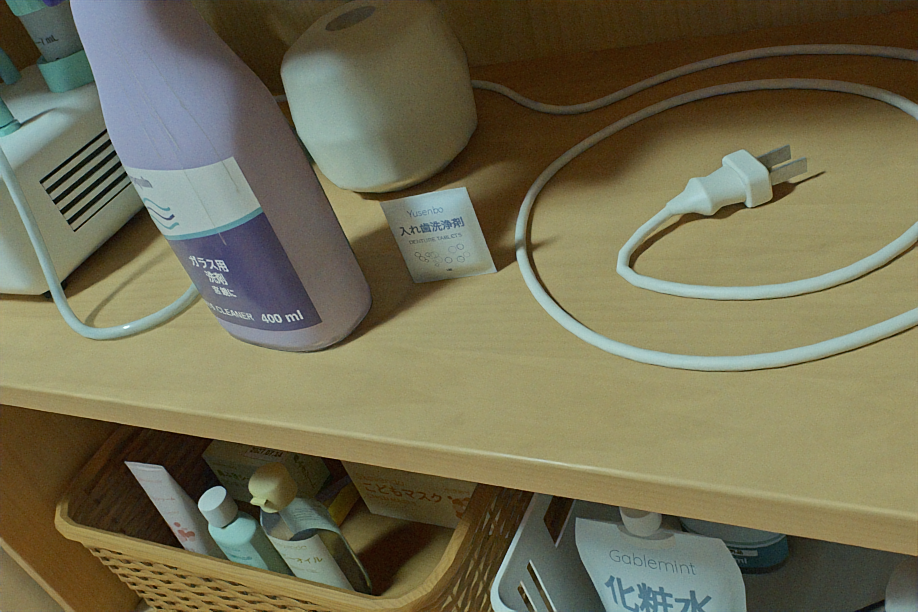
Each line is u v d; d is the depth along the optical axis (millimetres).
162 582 651
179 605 682
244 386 370
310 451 345
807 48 428
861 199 330
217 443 781
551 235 381
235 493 798
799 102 399
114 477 712
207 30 318
